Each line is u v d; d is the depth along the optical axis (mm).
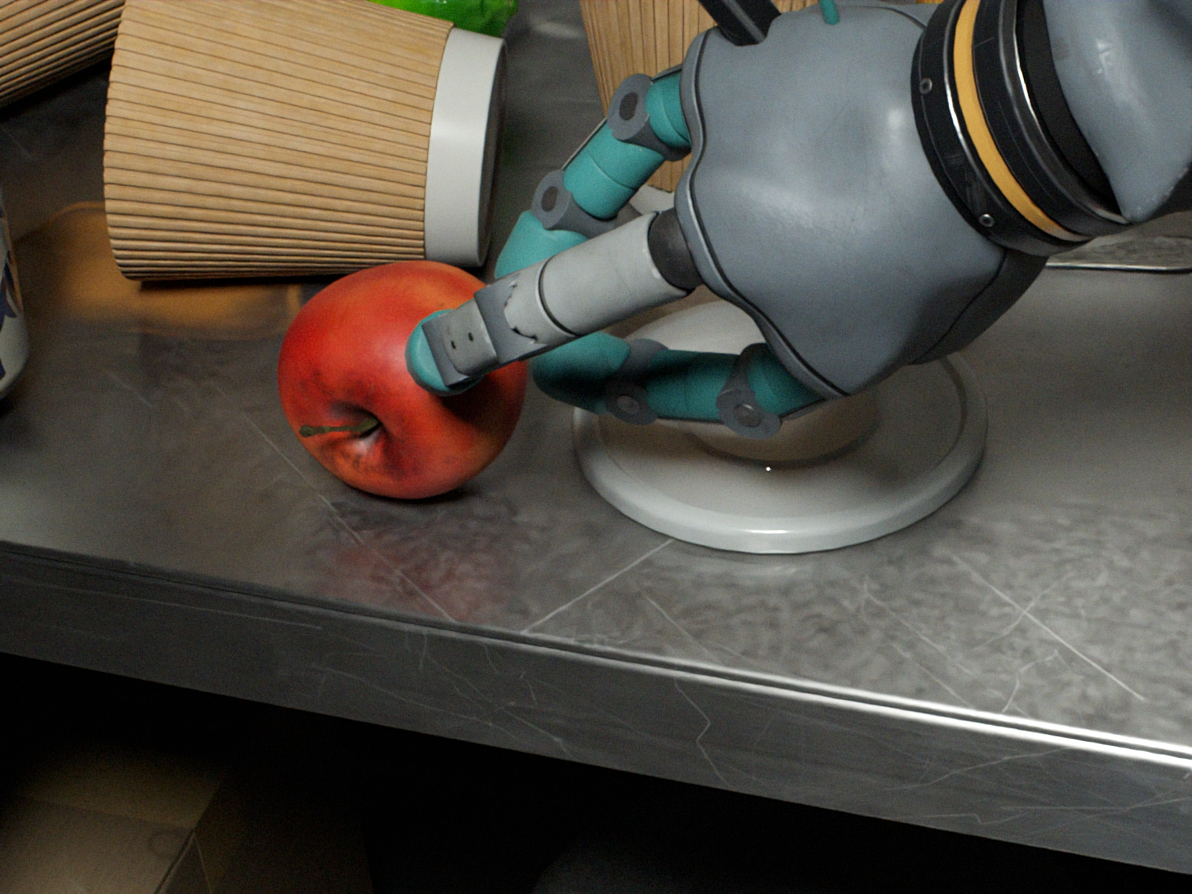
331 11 690
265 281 733
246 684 645
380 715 639
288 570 624
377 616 615
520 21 875
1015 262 497
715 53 496
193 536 635
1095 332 715
